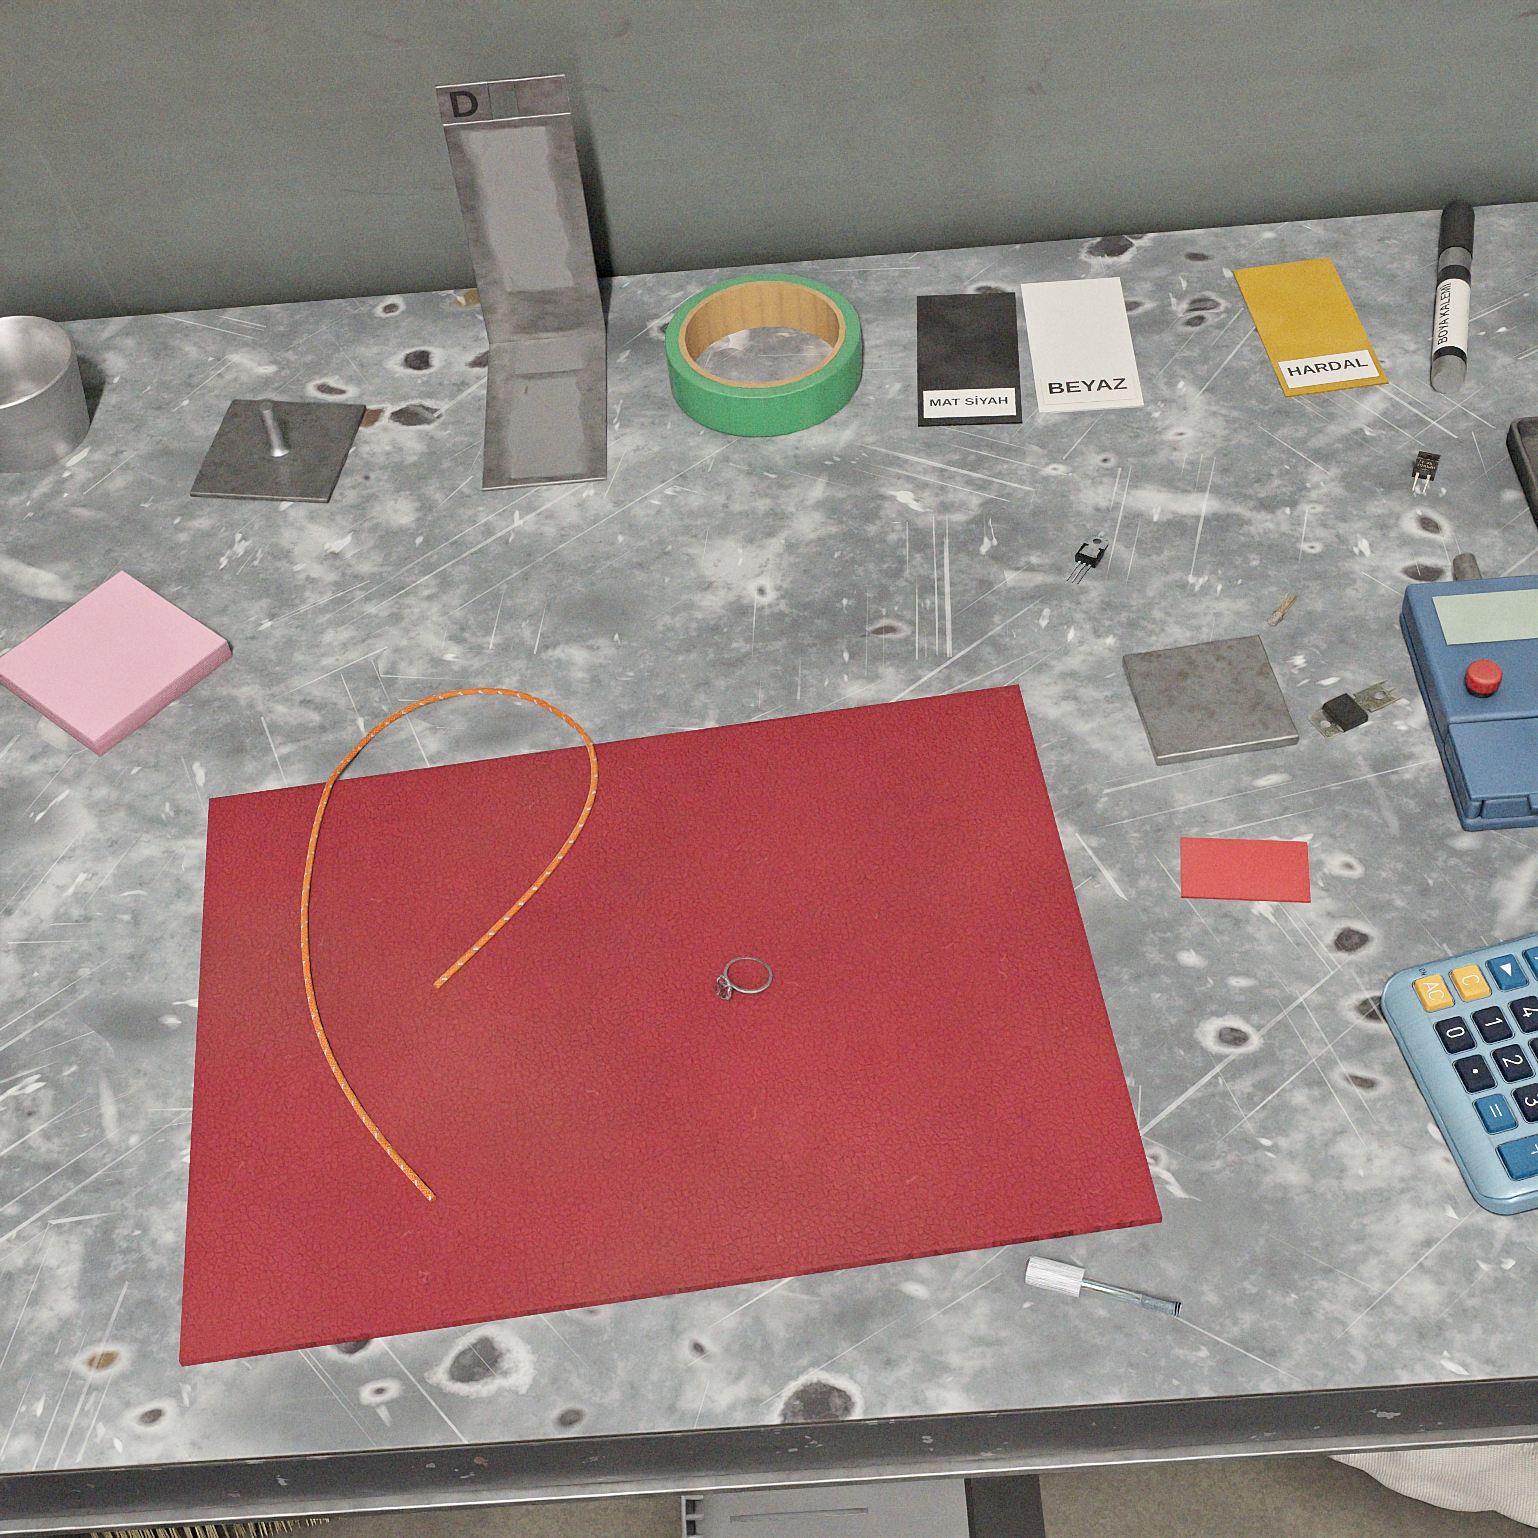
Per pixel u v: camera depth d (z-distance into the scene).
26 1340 0.802
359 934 0.904
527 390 1.122
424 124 1.121
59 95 1.102
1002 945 0.877
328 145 1.128
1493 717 0.910
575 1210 0.815
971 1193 0.807
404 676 1.002
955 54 1.101
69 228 1.160
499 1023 0.871
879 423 1.090
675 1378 0.774
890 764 0.942
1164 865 0.903
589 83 1.106
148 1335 0.800
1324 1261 0.785
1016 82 1.114
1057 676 0.973
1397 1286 0.777
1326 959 0.867
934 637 0.994
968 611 1.003
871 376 1.113
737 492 1.065
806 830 0.922
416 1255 0.808
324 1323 0.793
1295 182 1.163
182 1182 0.840
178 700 1.003
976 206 1.168
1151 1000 0.861
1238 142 1.144
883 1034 0.854
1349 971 0.863
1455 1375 0.754
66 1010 0.896
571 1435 0.764
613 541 1.049
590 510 1.064
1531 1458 1.286
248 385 1.144
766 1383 0.771
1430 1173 0.804
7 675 1.007
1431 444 1.051
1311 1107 0.825
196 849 0.946
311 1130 0.845
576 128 1.125
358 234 1.168
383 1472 0.779
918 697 0.971
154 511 1.087
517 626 1.018
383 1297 0.798
